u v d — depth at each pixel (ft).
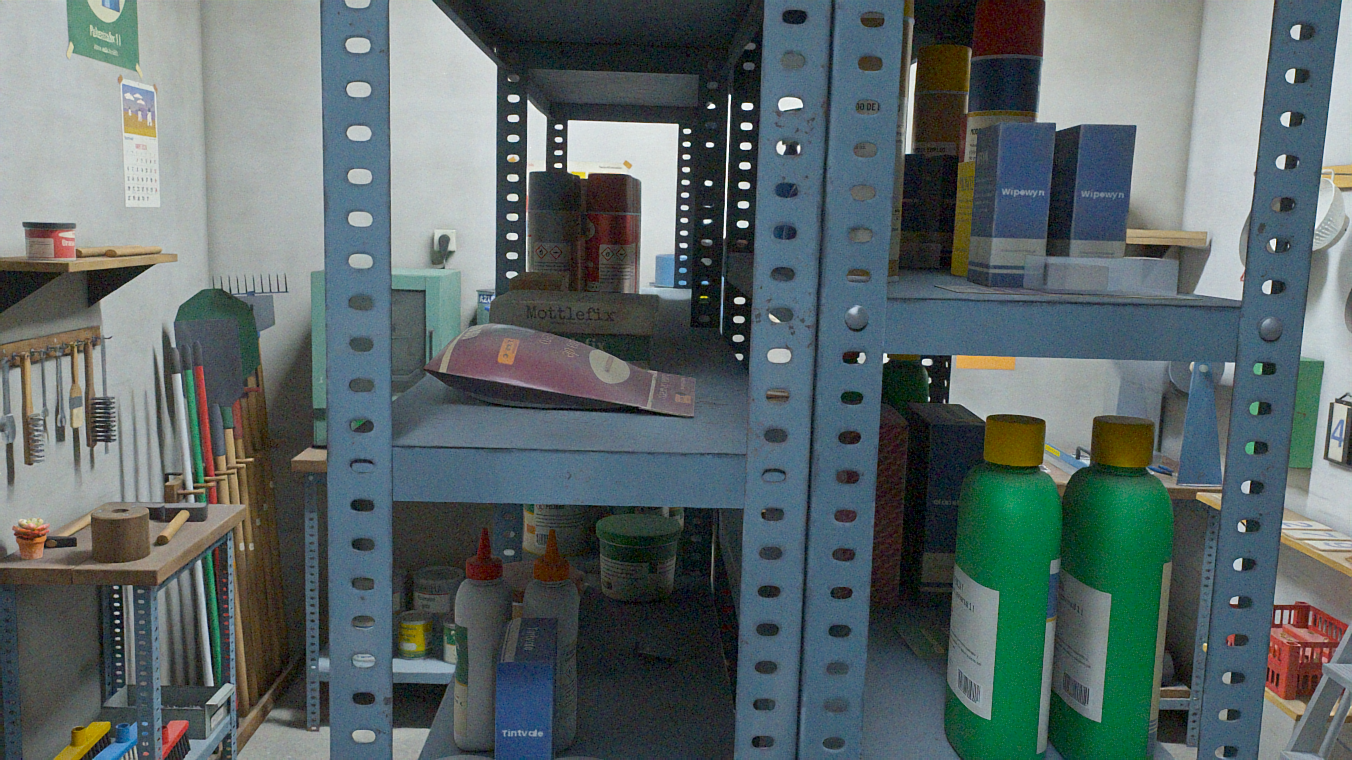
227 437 11.980
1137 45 13.023
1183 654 13.040
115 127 10.737
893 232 2.927
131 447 11.233
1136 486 2.627
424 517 13.577
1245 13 12.092
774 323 2.313
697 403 2.986
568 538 5.402
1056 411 13.606
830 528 2.378
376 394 2.312
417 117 12.914
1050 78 13.047
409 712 12.530
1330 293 10.472
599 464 2.353
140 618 8.951
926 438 3.827
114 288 10.268
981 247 2.919
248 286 13.132
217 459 11.732
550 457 2.348
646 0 3.829
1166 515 2.605
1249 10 12.015
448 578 13.082
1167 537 2.604
